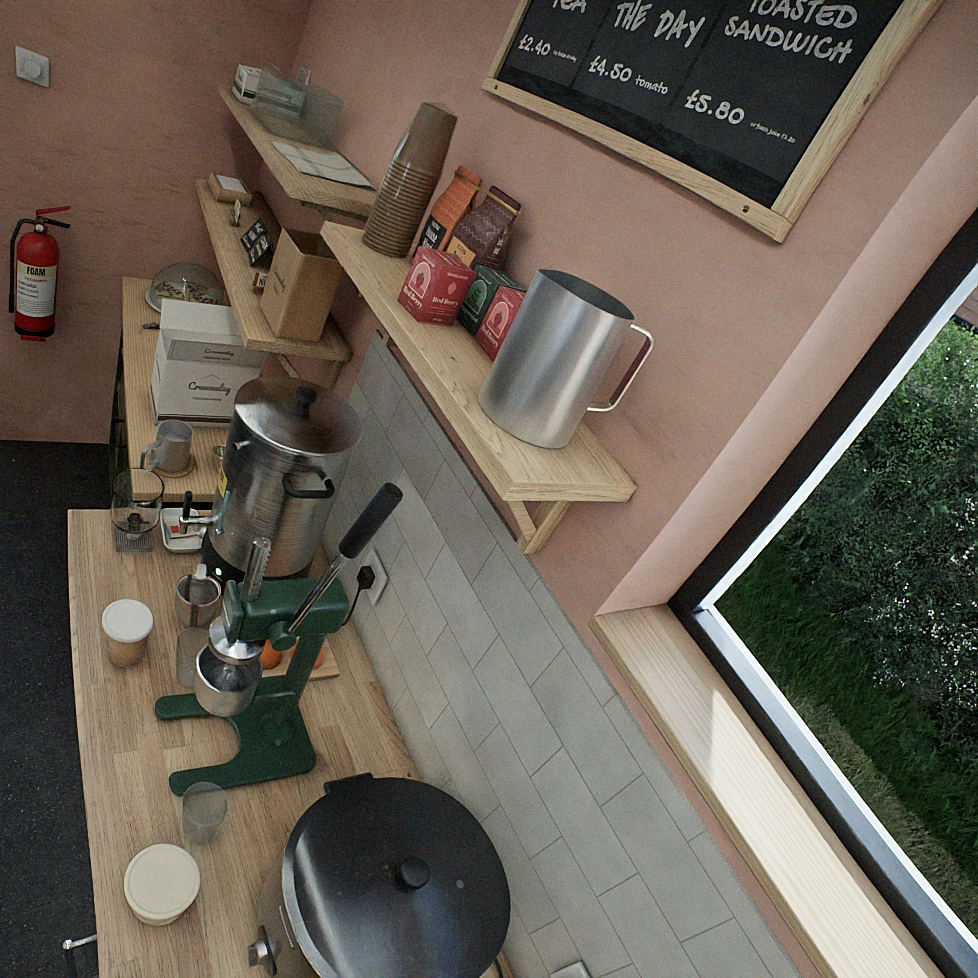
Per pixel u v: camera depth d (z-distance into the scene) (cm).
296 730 107.0
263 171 211.7
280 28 182.4
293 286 122.4
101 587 112.5
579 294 70.2
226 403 162.0
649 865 68.8
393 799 80.5
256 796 96.1
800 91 53.1
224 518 113.5
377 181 132.3
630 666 74.4
